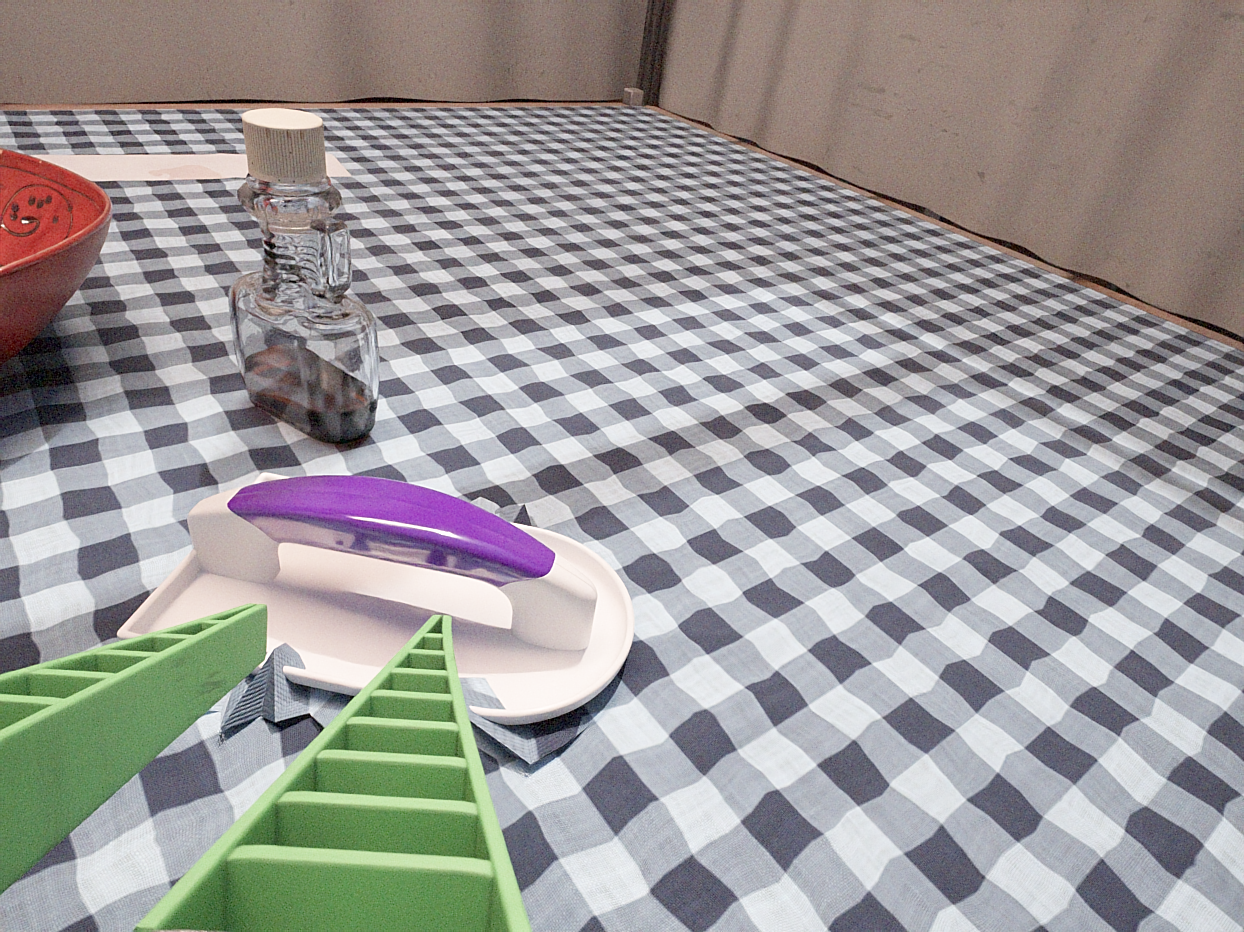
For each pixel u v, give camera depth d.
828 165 0.844
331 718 0.218
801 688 0.254
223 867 0.074
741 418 0.390
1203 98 0.580
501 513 0.300
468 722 0.111
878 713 0.250
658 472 0.342
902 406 0.424
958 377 0.464
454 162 0.683
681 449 0.360
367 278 0.464
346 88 0.811
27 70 0.645
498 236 0.551
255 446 0.318
